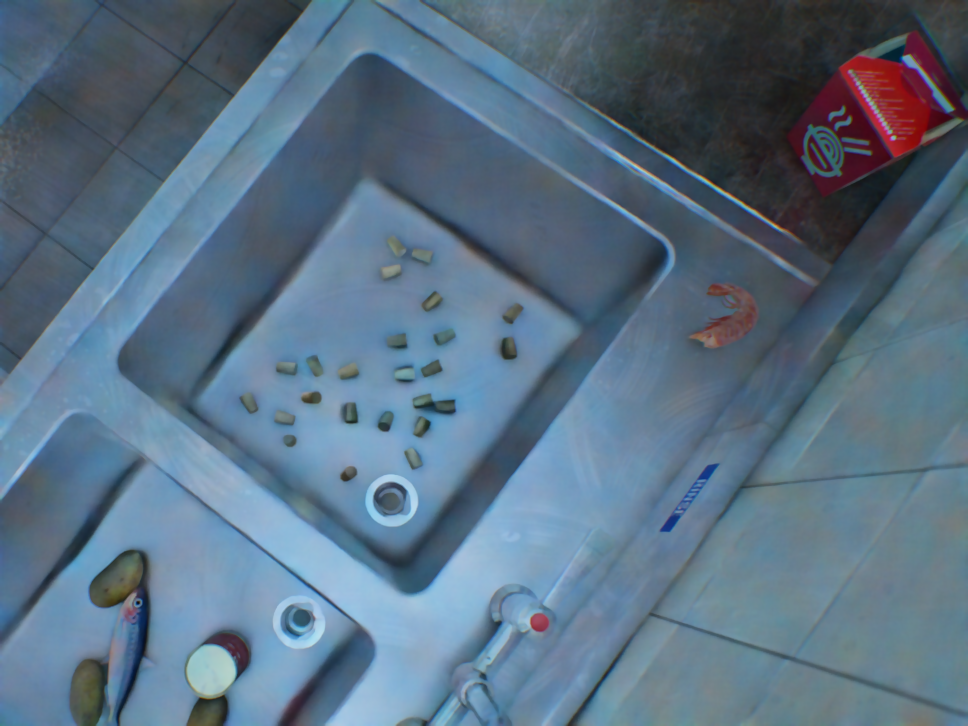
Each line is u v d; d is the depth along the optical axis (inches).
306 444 41.95
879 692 13.51
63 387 31.04
